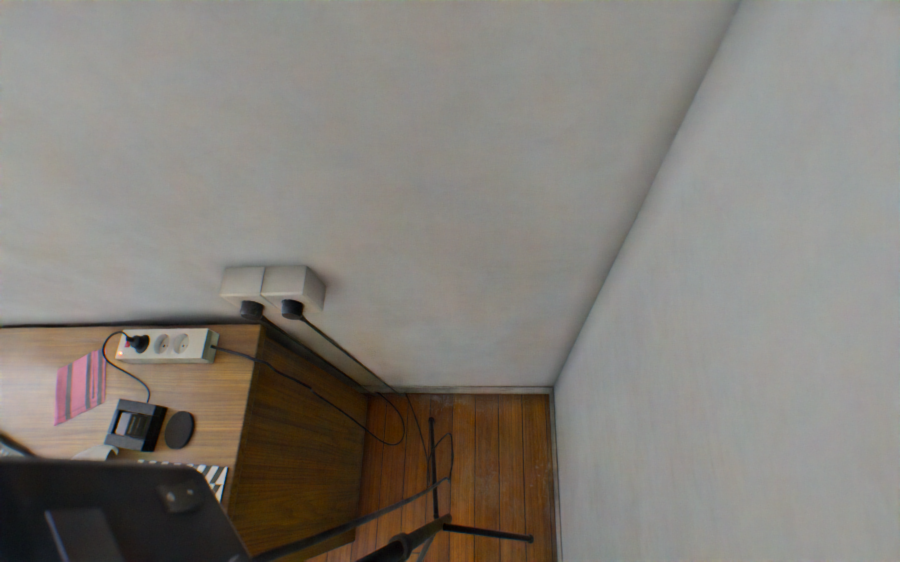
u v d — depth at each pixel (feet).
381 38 1.062
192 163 1.516
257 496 2.954
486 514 4.742
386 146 1.407
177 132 1.380
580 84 1.165
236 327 2.977
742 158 0.959
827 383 0.717
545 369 4.079
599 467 2.481
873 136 0.621
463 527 3.825
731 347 1.018
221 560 0.632
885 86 0.600
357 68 1.142
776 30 0.835
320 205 1.726
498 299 2.554
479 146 1.393
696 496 1.218
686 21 0.999
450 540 4.704
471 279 2.313
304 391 3.669
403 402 5.291
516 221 1.786
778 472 0.850
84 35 1.081
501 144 1.382
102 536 0.491
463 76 1.154
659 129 1.302
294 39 1.072
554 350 3.490
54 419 2.897
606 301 2.250
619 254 1.985
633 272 1.775
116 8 1.014
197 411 2.805
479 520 4.731
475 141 1.373
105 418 2.879
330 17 1.018
